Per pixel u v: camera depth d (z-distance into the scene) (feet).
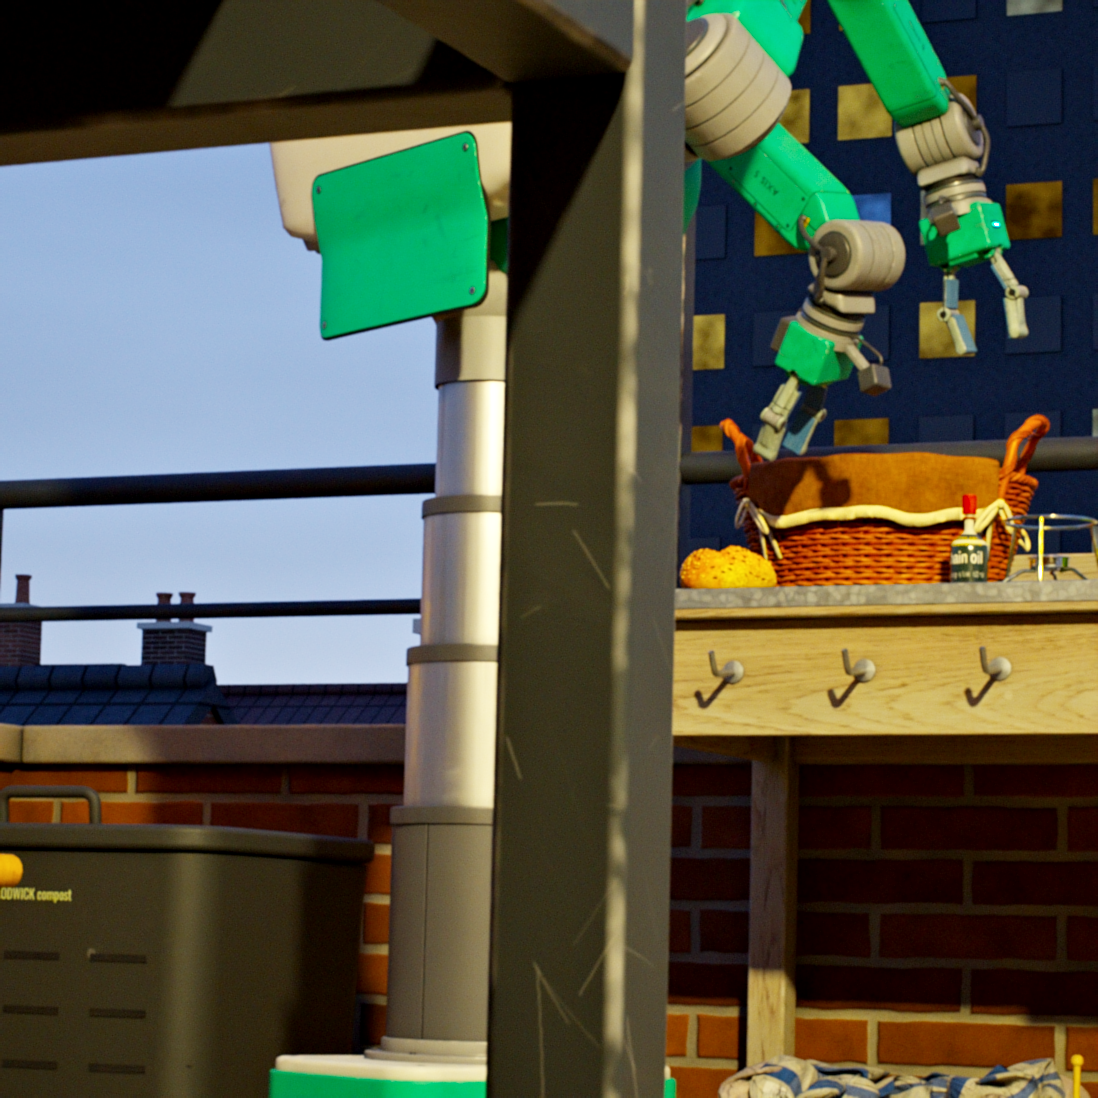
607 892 1.777
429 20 1.726
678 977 12.625
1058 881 12.071
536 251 1.840
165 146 2.016
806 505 11.385
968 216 10.772
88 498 14.567
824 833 12.458
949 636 10.600
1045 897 12.083
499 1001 1.794
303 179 10.153
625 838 1.783
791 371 10.773
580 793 1.790
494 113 1.917
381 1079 9.186
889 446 13.101
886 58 10.600
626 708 1.790
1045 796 12.129
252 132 1.976
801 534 11.477
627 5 1.814
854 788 12.431
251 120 1.947
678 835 12.695
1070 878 12.054
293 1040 12.015
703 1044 12.551
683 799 12.705
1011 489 11.527
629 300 1.816
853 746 12.281
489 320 9.807
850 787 12.438
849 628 10.740
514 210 1.850
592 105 1.837
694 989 12.592
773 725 10.806
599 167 1.831
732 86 9.182
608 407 1.811
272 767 13.445
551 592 1.811
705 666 10.927
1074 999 11.993
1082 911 12.021
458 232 9.536
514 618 1.818
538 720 1.805
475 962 9.490
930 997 12.213
